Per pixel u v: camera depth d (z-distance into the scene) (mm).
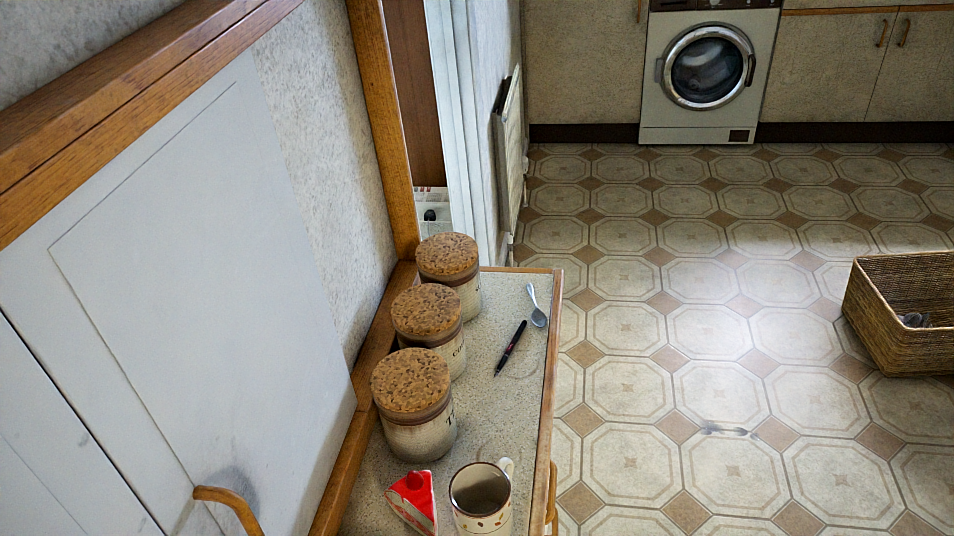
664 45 3167
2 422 381
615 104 3376
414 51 2474
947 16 2881
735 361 2252
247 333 650
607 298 2567
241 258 634
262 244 674
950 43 2948
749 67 3124
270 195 688
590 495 1890
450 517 887
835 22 2967
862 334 2263
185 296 548
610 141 3577
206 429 585
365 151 1072
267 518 703
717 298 2515
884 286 2352
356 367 1042
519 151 2794
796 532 1753
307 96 849
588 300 2567
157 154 507
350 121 1001
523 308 1213
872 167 3169
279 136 776
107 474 466
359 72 1033
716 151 3417
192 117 552
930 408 2033
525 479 924
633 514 1832
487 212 2300
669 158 3399
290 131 804
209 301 583
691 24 3086
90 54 482
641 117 3417
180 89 507
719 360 2262
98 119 424
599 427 2079
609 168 3368
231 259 617
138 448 498
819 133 3366
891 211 2871
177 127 532
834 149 3334
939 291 2362
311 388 806
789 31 3022
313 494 825
